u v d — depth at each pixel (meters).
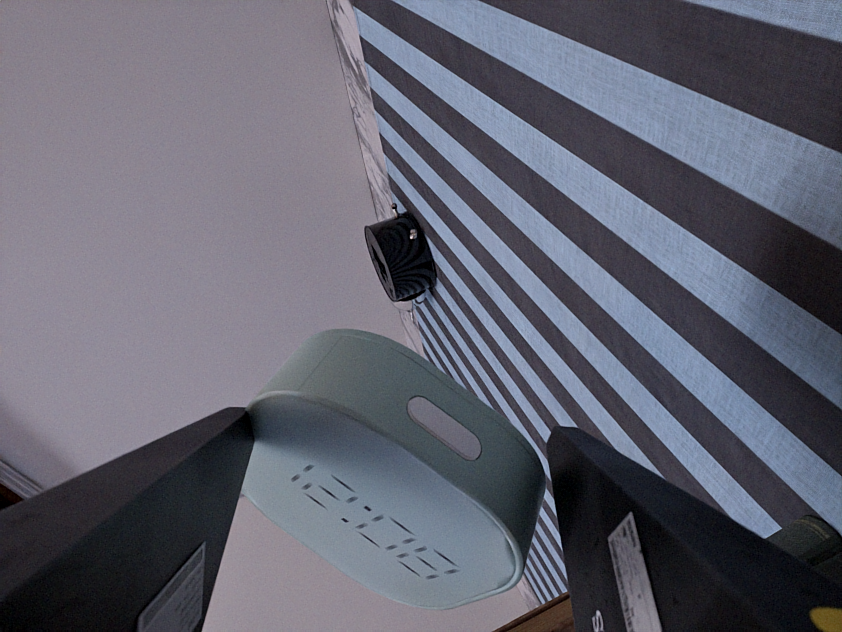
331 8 0.614
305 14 0.624
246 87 0.648
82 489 0.082
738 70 0.168
